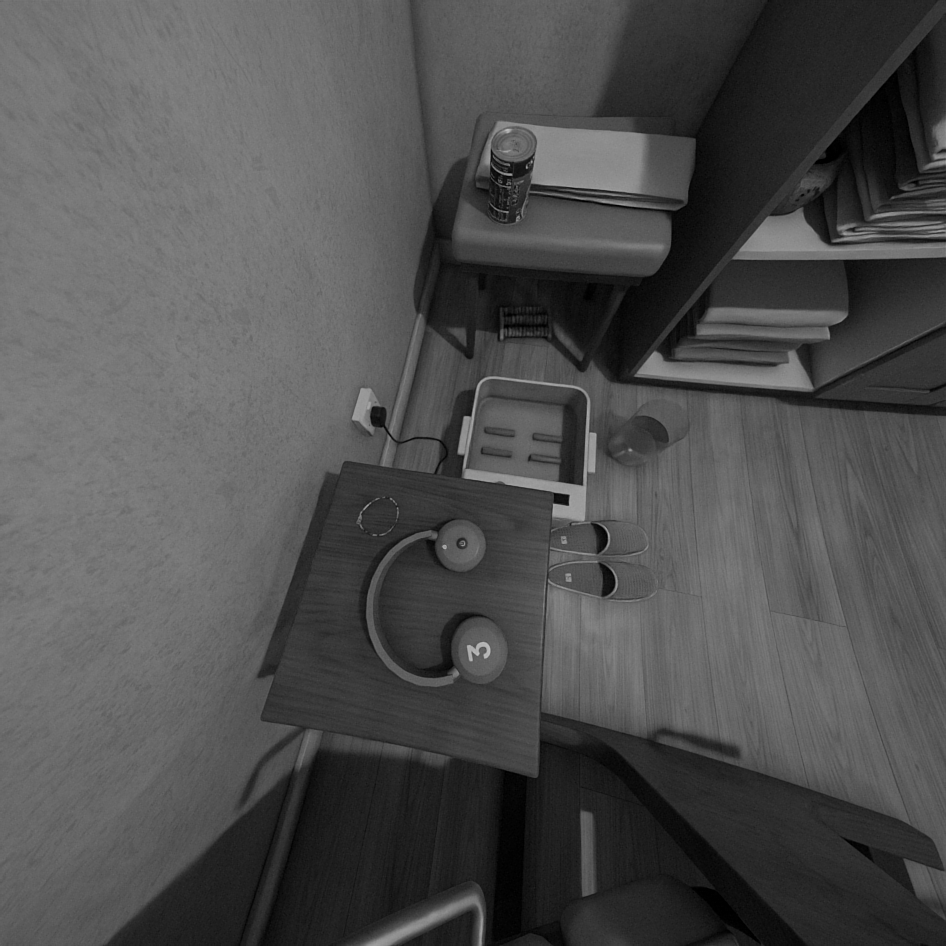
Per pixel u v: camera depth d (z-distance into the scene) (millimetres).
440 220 1225
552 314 1267
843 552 973
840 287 901
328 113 554
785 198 691
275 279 468
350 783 827
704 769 757
